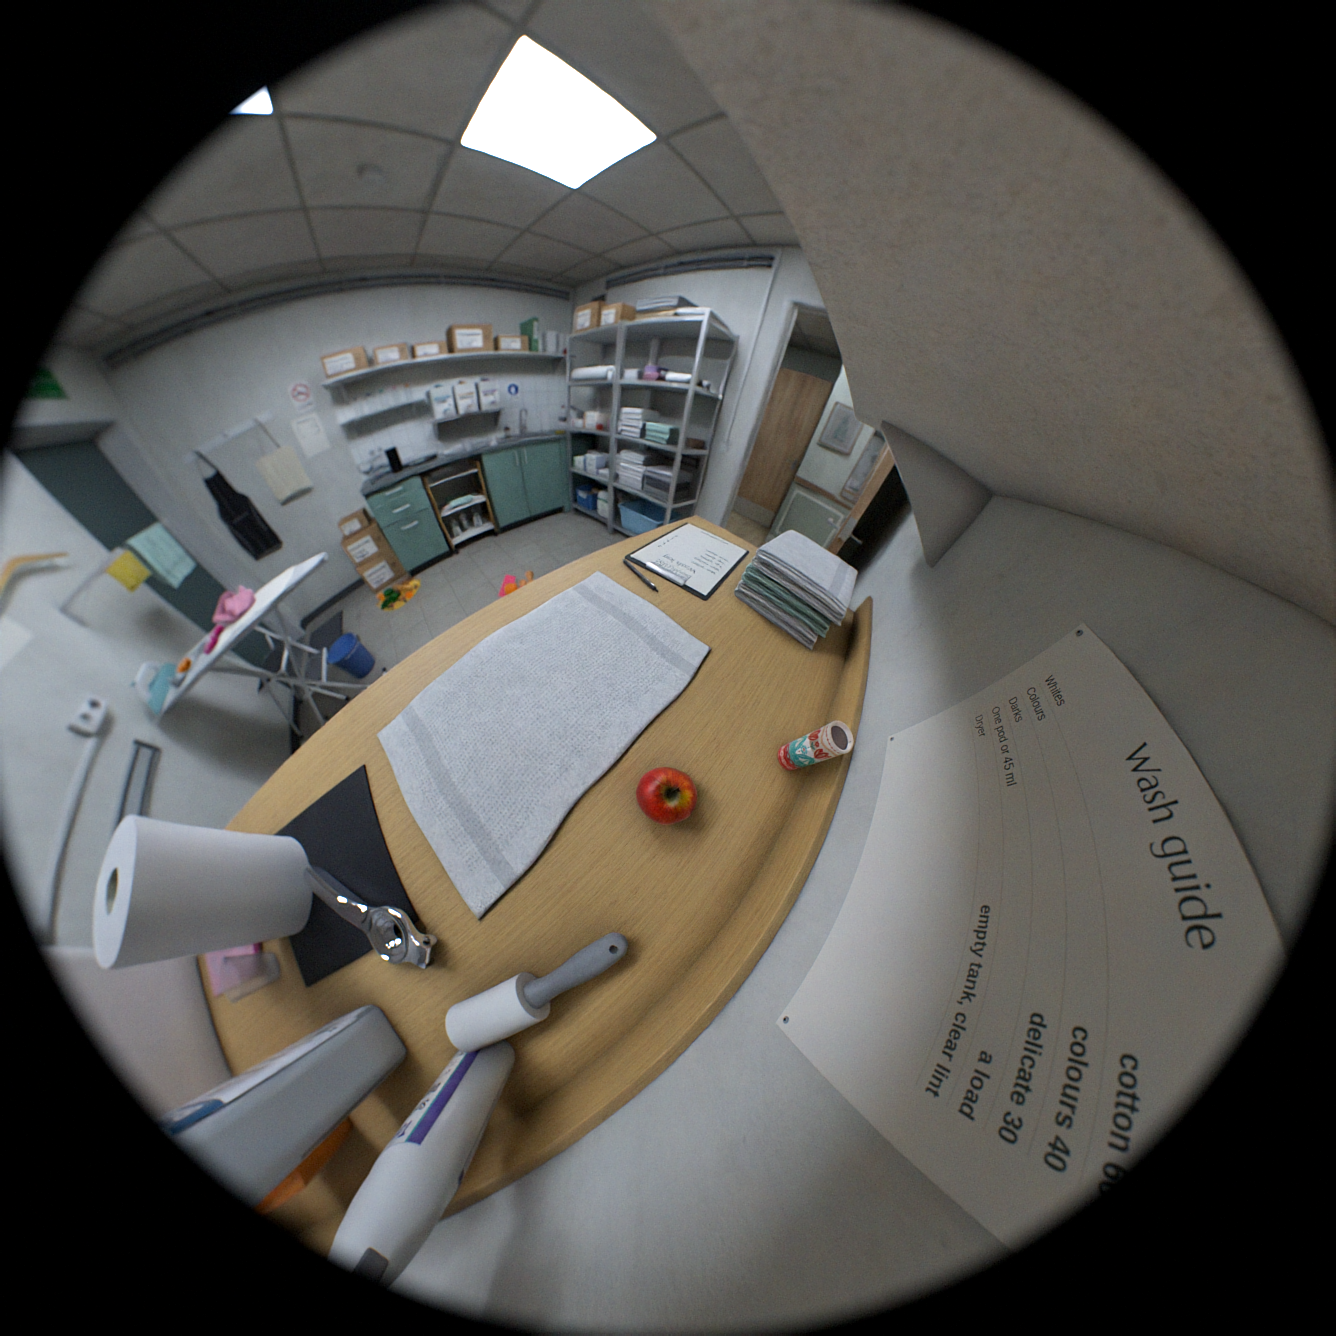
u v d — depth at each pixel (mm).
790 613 446
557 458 1932
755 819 262
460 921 131
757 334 767
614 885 198
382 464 936
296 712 634
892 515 780
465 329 641
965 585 195
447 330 597
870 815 167
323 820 118
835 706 371
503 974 109
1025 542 101
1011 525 123
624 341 937
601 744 287
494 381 1115
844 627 539
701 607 475
